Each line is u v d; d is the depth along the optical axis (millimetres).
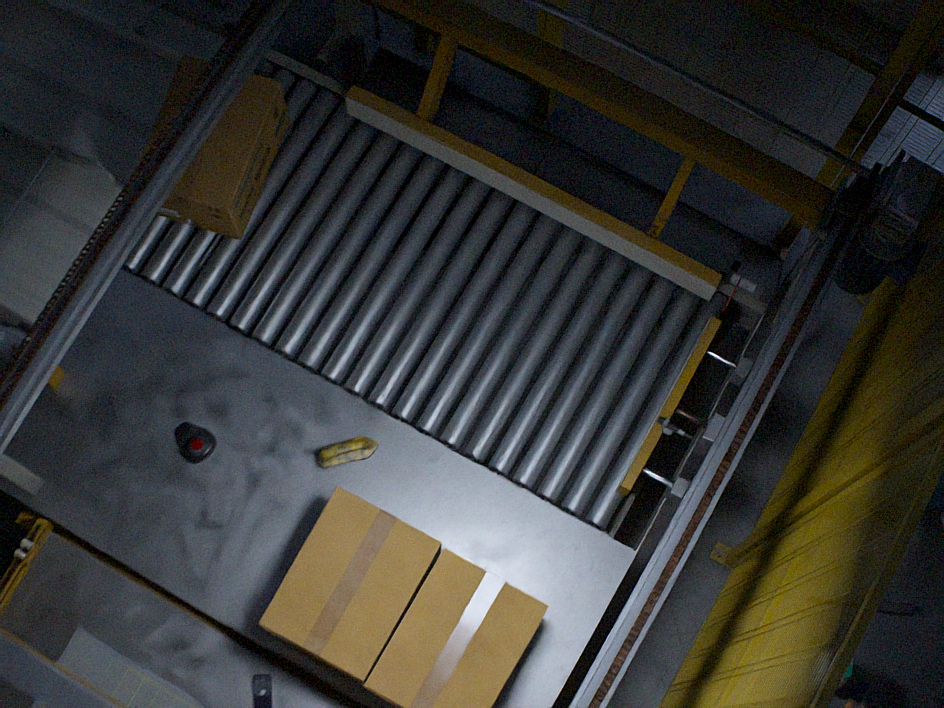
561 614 3548
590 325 3721
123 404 3675
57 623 3555
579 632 3537
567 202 3634
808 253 3791
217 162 3564
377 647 3289
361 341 3718
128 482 3629
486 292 3748
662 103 3358
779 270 4490
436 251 3756
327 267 3756
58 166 3825
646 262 3678
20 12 3936
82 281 3256
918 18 3053
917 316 3263
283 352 3717
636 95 3363
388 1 3468
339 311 3724
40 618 3558
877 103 3486
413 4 3423
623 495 3634
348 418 3662
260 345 3707
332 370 3689
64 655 3535
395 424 3658
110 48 3903
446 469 3631
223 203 3541
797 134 3268
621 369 3683
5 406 3203
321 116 3855
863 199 3207
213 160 3565
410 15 3480
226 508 3612
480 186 3796
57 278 3755
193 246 3769
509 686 3509
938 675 3402
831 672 2216
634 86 3368
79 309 3272
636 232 3614
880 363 3466
